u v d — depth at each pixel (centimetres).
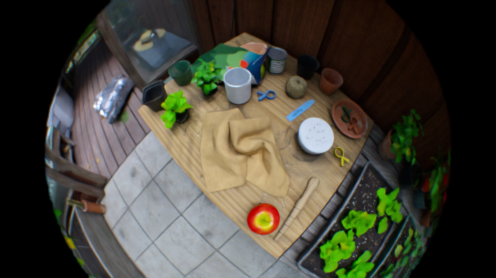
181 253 108.0
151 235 111.5
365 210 38.7
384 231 36.0
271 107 53.4
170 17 99.1
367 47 34.9
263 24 59.2
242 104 53.8
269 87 55.9
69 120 136.8
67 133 128.8
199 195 123.3
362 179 42.0
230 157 43.3
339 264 34.6
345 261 34.6
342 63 48.6
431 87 19.5
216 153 44.4
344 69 50.0
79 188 82.1
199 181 46.6
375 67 38.2
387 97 42.0
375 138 50.1
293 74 57.9
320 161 47.9
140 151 133.7
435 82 15.4
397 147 35.5
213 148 45.6
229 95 49.6
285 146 49.4
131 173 127.6
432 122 26.5
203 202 121.2
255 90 55.5
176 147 49.7
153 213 117.5
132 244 107.3
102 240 85.8
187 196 122.4
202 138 49.9
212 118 49.7
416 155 42.0
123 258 94.3
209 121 49.7
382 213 37.1
